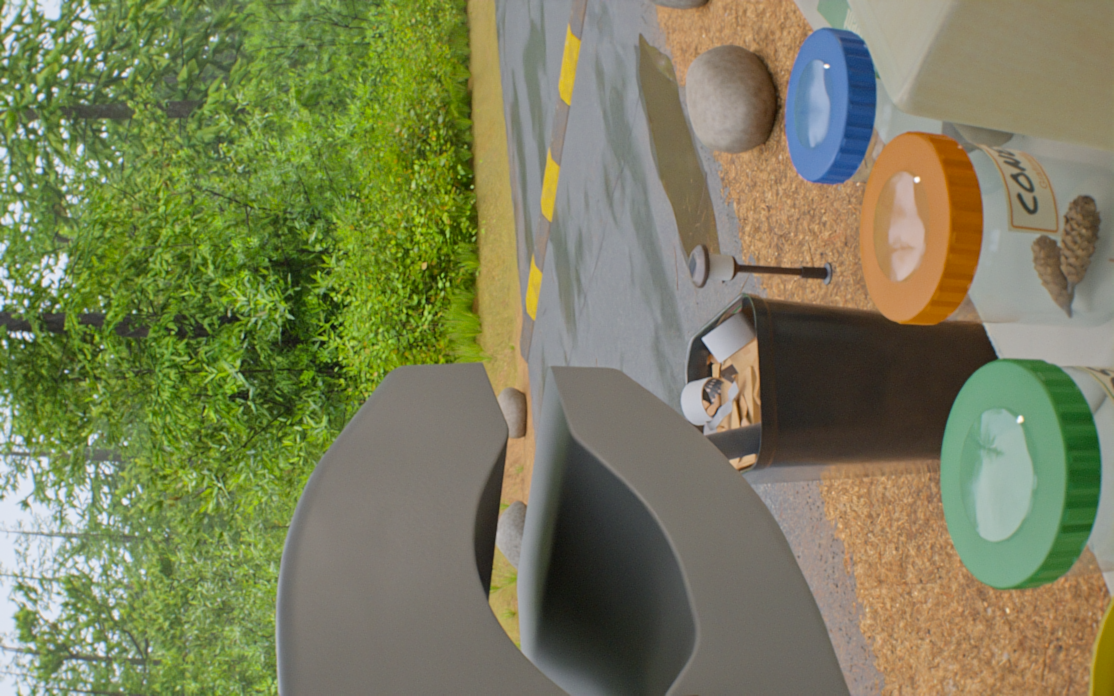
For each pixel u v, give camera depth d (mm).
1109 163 385
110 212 13301
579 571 153
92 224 13579
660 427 150
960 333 1566
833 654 111
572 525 152
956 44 173
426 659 104
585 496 146
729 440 1467
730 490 135
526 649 187
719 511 130
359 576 113
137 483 26016
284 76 17020
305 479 11967
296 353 12129
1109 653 293
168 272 13702
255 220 13825
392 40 18901
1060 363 425
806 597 117
